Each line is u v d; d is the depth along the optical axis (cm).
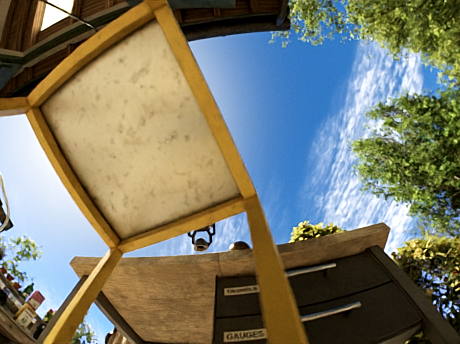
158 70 31.6
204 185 39.5
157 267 48.2
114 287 52.3
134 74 31.7
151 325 60.4
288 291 16.1
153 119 34.8
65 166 36.2
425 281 127.3
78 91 32.2
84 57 27.7
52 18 140.9
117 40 28.8
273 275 18.6
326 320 31.3
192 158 37.5
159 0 23.4
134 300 54.4
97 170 38.1
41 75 133.0
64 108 33.2
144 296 53.3
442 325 19.9
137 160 37.5
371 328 26.6
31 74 141.0
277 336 12.5
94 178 38.8
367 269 40.4
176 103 33.8
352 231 48.6
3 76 112.1
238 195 40.4
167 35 27.2
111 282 51.4
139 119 34.7
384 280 35.8
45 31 138.9
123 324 58.0
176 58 28.7
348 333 27.3
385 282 35.3
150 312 56.8
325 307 34.2
